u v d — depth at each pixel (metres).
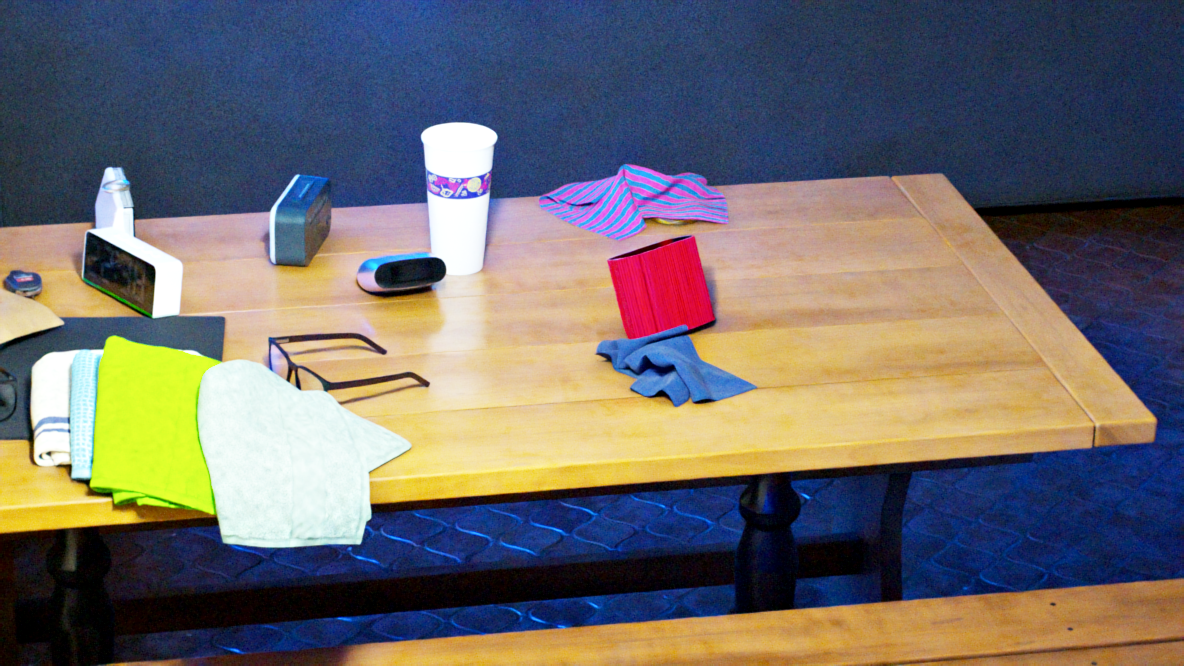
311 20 5.524
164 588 4.338
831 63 5.769
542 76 5.656
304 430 3.409
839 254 3.998
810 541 4.512
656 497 5.018
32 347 3.673
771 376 3.665
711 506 4.995
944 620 3.763
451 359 3.684
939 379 3.670
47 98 5.485
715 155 5.793
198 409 3.389
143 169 5.571
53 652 3.816
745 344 3.744
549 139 5.718
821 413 3.580
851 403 3.605
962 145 5.890
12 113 5.487
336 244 3.984
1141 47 5.888
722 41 5.705
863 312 3.837
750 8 5.689
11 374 3.505
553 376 3.649
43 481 3.378
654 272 3.724
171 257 3.765
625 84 5.699
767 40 5.720
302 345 3.708
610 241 4.017
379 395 3.591
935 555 4.871
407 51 5.584
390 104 5.621
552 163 5.735
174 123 5.545
